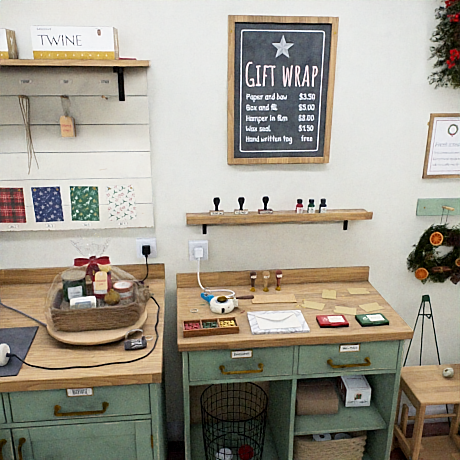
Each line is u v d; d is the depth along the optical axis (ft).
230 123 6.785
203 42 6.484
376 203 7.466
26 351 5.485
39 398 5.226
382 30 6.682
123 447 5.567
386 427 6.972
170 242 7.305
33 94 6.394
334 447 7.257
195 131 6.835
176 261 7.410
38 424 5.329
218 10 6.382
